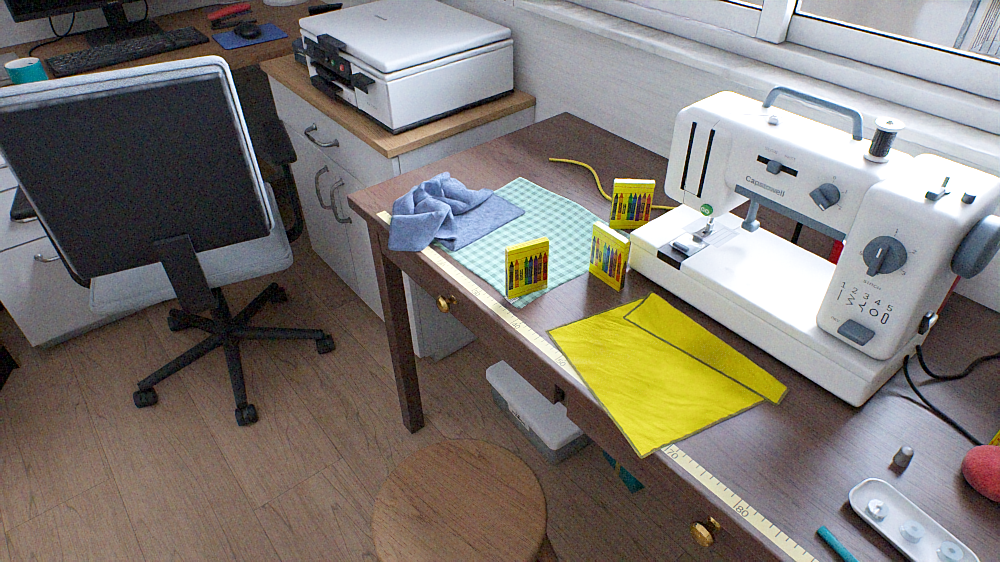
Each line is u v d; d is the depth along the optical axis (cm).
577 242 112.3
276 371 190.9
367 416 177.0
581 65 144.5
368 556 145.7
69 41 202.4
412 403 165.2
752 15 113.4
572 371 88.7
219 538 149.9
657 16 128.3
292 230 178.6
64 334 201.9
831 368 81.8
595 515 152.4
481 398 181.2
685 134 88.5
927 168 72.6
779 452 77.7
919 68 98.8
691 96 124.4
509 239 113.4
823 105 79.6
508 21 158.1
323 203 184.8
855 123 77.4
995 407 82.4
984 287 96.8
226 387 186.4
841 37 106.0
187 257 140.0
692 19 123.3
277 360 194.5
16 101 111.7
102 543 149.5
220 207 137.8
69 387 187.7
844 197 74.6
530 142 142.3
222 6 228.7
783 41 113.7
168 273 140.5
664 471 77.8
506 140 143.2
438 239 112.8
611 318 96.7
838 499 72.7
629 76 134.7
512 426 173.3
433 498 106.8
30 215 139.1
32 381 189.9
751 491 73.7
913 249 68.8
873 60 103.6
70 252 130.8
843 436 79.4
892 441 78.6
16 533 151.9
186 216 136.0
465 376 187.8
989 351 90.0
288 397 183.0
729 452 77.9
